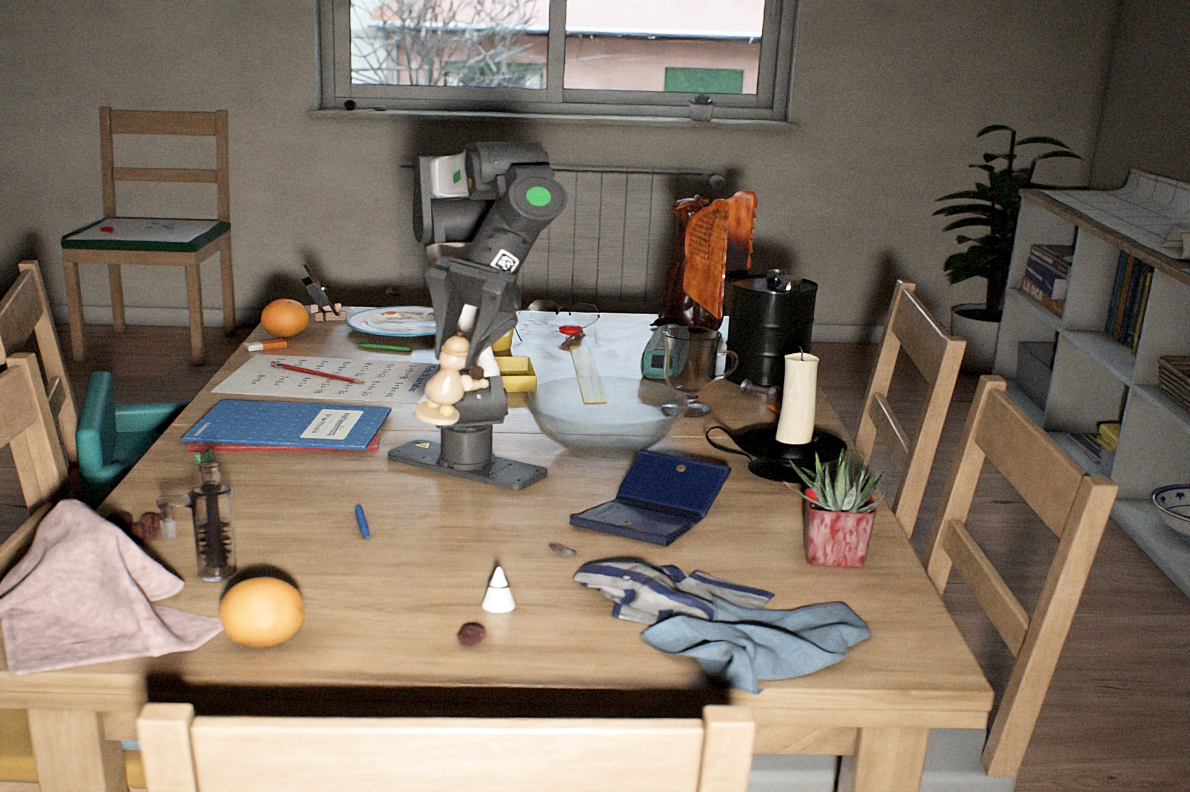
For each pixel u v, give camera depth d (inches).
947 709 49.33
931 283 189.85
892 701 49.14
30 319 84.19
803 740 52.54
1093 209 145.19
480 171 56.09
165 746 36.41
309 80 177.41
